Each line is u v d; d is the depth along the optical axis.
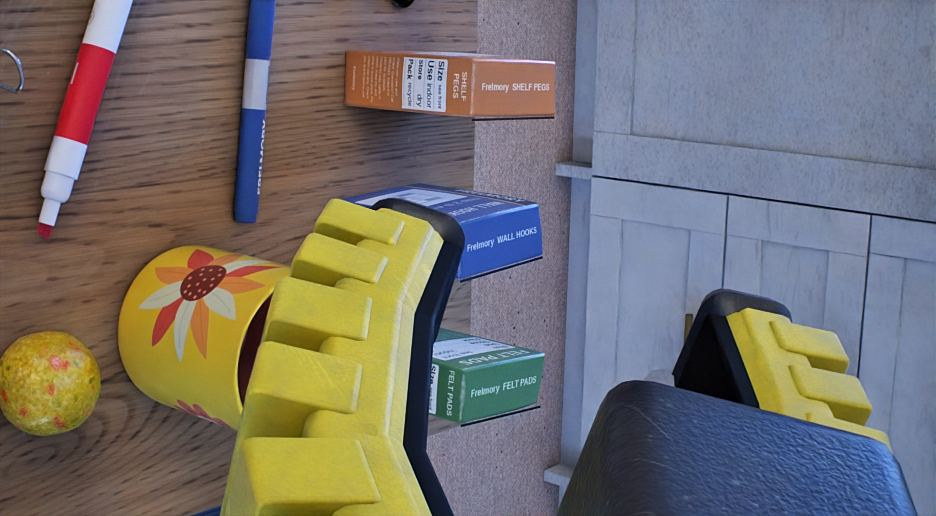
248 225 0.704
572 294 2.215
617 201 2.051
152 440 0.675
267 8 0.675
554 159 2.141
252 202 0.688
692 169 1.953
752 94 1.877
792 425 0.091
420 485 0.132
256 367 0.139
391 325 0.153
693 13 1.923
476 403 0.719
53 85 0.600
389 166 0.780
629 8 1.987
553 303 2.197
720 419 0.089
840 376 0.171
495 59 0.689
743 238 1.911
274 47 0.699
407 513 0.126
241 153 0.685
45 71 0.596
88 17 0.609
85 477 0.646
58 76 0.602
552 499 2.281
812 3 1.794
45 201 0.598
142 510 0.676
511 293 2.107
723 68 1.903
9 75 0.582
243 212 0.687
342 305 0.153
